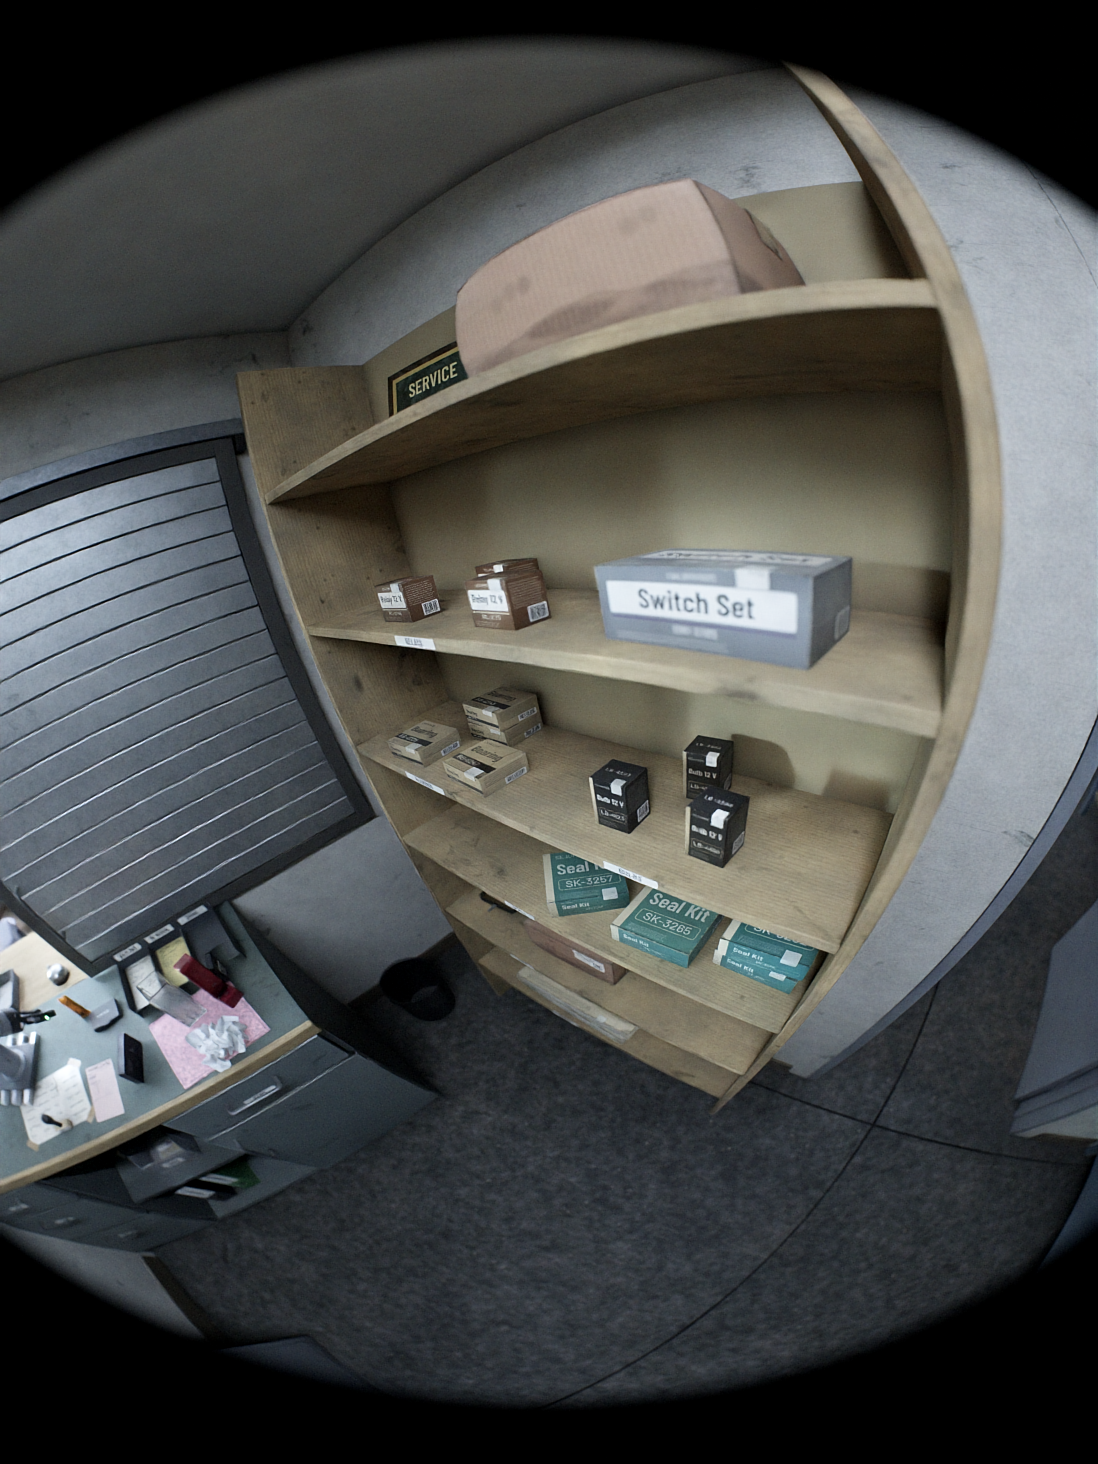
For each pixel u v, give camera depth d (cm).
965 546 21.2
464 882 137.6
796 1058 107.2
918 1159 62.5
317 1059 79.8
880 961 69.9
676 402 44.1
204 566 95.7
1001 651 38.1
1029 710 38.0
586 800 72.2
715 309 18.8
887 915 64.9
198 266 36.8
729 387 36.4
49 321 27.5
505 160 26.4
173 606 90.9
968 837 49.8
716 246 16.1
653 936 73.1
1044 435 22.5
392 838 161.0
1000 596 35.5
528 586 53.8
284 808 125.6
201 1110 56.8
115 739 86.7
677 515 55.9
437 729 93.2
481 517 77.8
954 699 23.3
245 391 59.6
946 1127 69.4
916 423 30.9
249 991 85.7
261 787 119.1
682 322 20.6
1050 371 17.3
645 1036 115.4
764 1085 112.2
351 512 85.3
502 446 66.1
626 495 58.7
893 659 33.3
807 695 31.0
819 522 44.8
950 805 50.3
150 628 87.8
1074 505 24.3
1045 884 145.1
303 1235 59.3
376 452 52.4
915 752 50.2
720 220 14.5
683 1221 67.7
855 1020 81.9
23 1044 51.3
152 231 19.8
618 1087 123.6
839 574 34.3
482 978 178.6
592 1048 141.0
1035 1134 44.6
